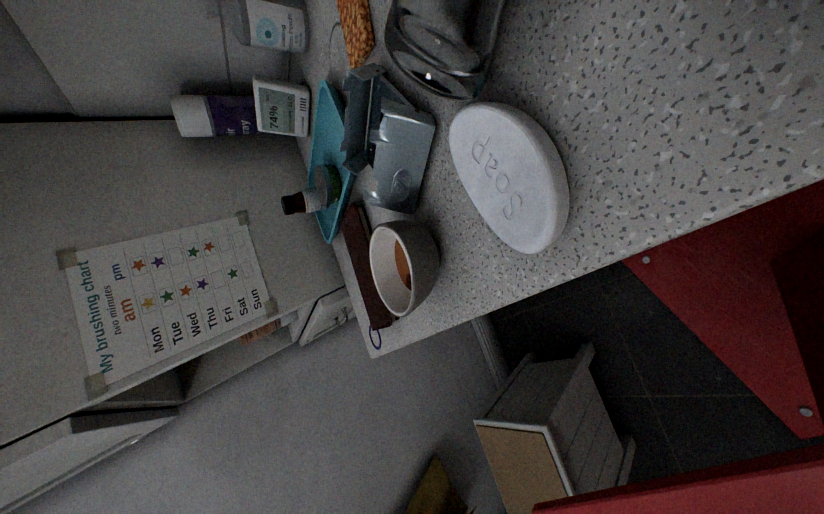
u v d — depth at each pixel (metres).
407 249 0.209
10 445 0.268
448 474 0.977
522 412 0.814
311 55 0.384
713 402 0.725
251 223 0.448
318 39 0.355
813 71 0.086
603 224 0.142
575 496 0.238
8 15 0.273
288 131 0.438
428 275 0.224
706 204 0.111
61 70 0.325
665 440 0.836
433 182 0.241
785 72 0.090
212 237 0.411
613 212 0.137
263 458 0.708
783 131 0.092
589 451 0.772
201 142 0.442
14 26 0.281
